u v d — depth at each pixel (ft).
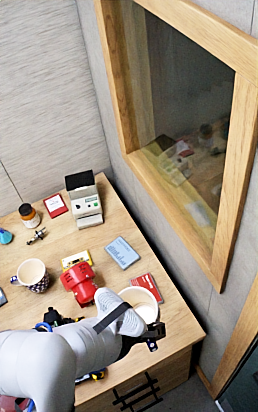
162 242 3.875
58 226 4.194
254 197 1.705
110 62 2.724
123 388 3.509
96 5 2.430
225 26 1.281
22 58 3.150
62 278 3.377
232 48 1.295
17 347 1.114
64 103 3.713
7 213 4.399
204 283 3.081
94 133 4.196
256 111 1.340
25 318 3.513
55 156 4.152
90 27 2.919
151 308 2.410
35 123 3.710
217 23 1.307
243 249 2.066
